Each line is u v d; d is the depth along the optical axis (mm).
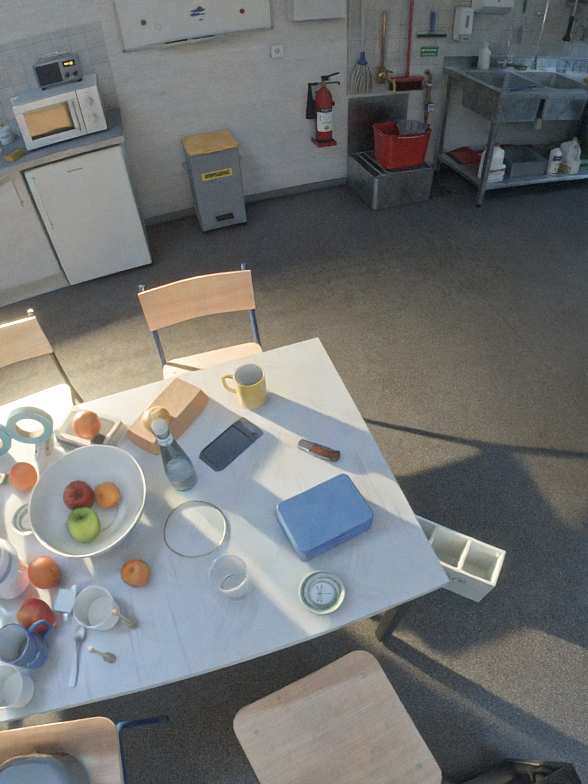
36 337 1565
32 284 2808
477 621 1559
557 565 1666
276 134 3158
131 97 2636
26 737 970
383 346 2450
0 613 921
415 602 1621
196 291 1634
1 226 2399
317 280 2824
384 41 2823
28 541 1038
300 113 3092
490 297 2689
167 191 3206
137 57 2466
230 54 2639
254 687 1450
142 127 2806
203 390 1327
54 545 970
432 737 1317
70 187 2394
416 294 2716
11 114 2418
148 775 1257
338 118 3206
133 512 1048
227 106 2894
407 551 1010
